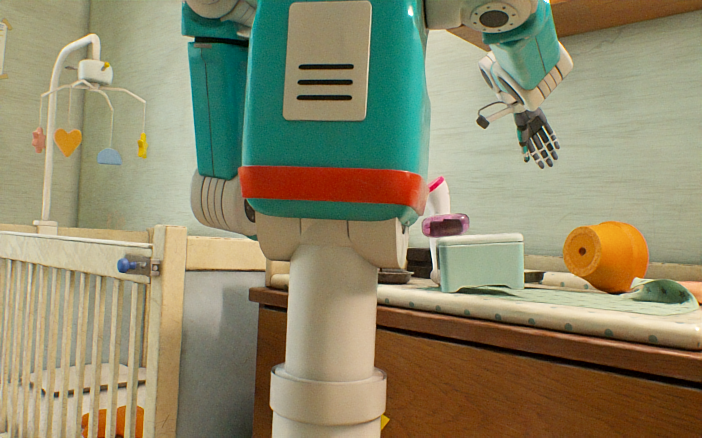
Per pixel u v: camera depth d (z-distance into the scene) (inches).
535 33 25.19
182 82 90.13
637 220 44.56
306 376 22.52
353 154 21.57
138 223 97.13
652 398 23.63
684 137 42.69
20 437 57.78
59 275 54.16
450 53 56.93
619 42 46.17
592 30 47.28
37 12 108.49
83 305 49.76
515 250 32.28
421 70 21.98
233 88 26.58
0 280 64.38
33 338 79.09
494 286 40.37
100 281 47.76
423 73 22.24
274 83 22.43
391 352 32.74
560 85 49.25
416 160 21.74
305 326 22.65
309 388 21.87
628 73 45.58
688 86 42.69
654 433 23.51
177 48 91.67
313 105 21.94
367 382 22.60
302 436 22.04
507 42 26.17
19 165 106.59
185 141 88.63
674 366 23.01
